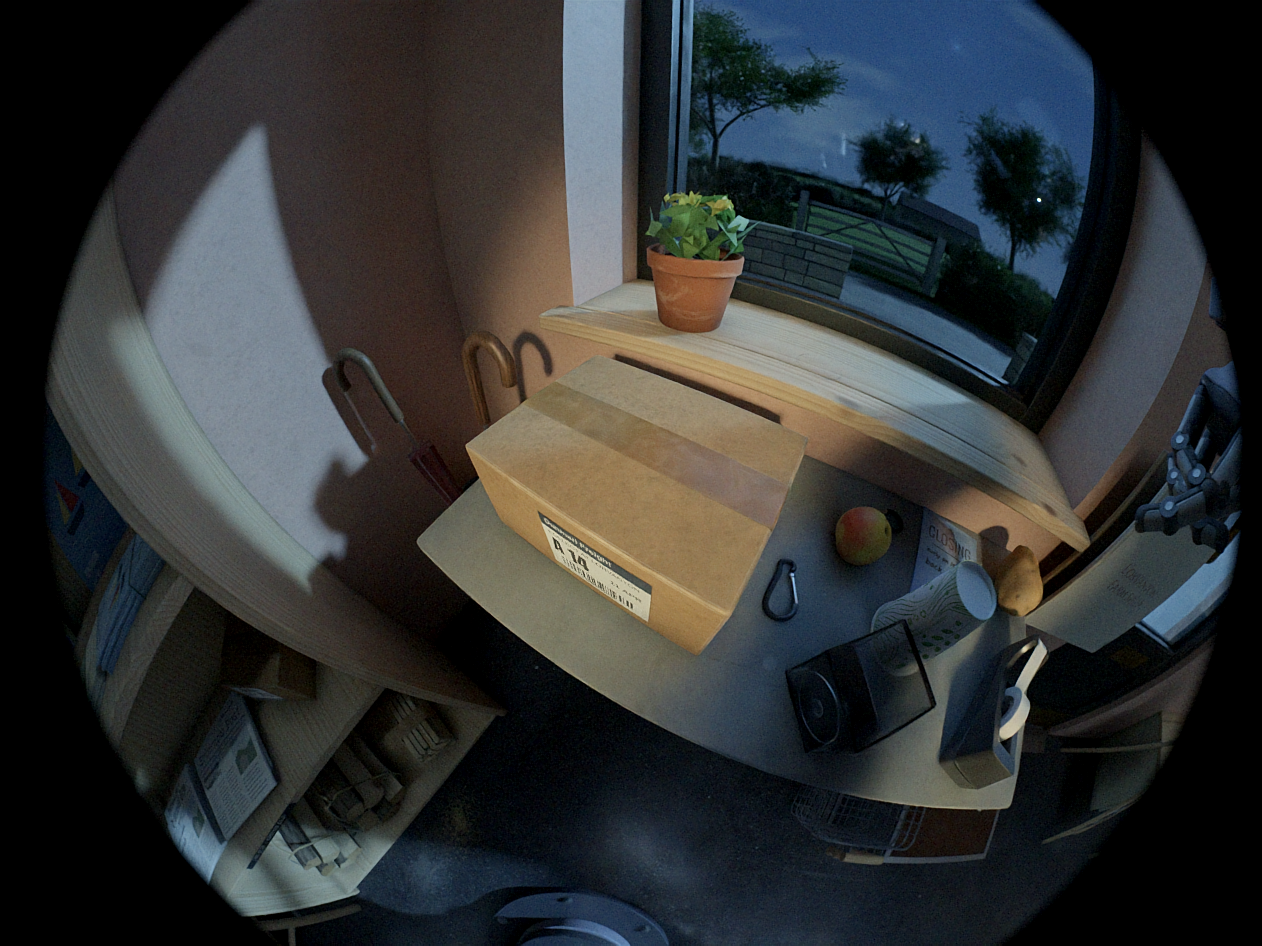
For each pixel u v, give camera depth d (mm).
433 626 852
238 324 222
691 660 246
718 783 627
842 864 367
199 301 143
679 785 629
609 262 486
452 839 435
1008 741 103
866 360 383
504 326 568
